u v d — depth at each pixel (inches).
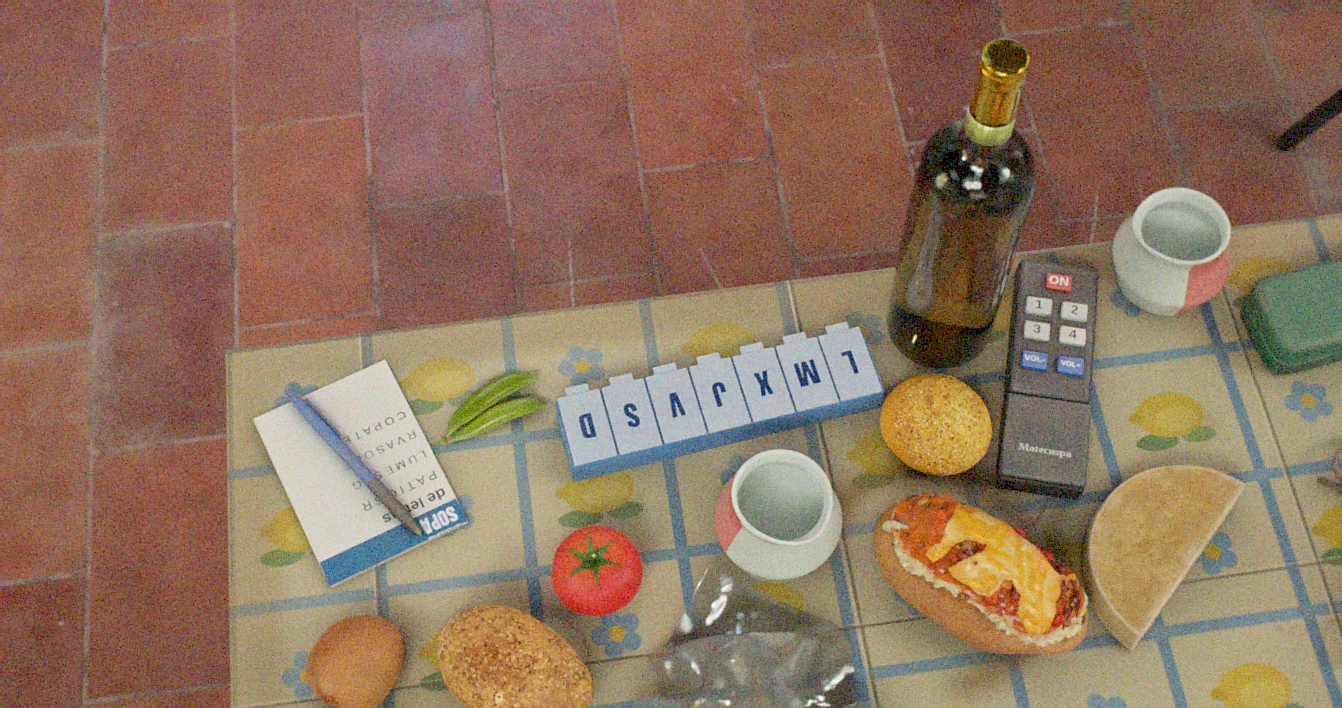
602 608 41.87
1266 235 48.61
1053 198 85.05
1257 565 43.68
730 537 42.45
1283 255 48.28
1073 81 88.61
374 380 46.21
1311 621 42.93
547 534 44.20
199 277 82.99
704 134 87.05
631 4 91.26
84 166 86.26
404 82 88.76
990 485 44.82
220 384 80.10
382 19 90.90
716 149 86.59
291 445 45.26
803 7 91.11
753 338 47.02
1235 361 46.60
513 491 44.80
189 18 90.96
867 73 88.91
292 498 44.51
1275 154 86.30
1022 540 40.97
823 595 43.35
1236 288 47.75
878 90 88.36
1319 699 41.93
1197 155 86.28
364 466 44.63
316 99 88.24
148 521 76.67
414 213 84.74
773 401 44.86
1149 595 42.04
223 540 76.21
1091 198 85.02
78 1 91.60
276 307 82.13
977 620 41.02
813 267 83.09
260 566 43.79
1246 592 43.32
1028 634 40.57
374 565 43.64
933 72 88.93
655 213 84.67
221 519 76.71
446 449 45.41
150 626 74.24
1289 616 43.00
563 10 91.08
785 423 45.21
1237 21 90.58
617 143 86.78
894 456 45.25
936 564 41.02
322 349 46.91
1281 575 43.54
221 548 76.02
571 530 44.25
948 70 89.00
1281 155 86.27
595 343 46.97
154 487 77.49
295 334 81.40
